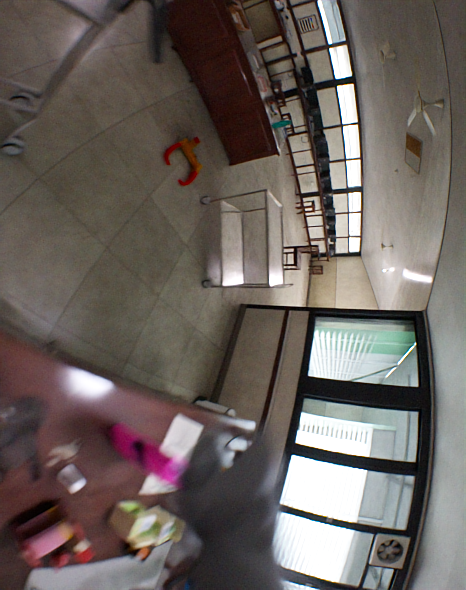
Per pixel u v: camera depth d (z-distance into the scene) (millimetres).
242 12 1310
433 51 1288
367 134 4485
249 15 3060
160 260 1763
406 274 3963
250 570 59
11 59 531
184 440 729
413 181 3129
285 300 5483
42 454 310
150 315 1679
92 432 424
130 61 1208
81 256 1162
